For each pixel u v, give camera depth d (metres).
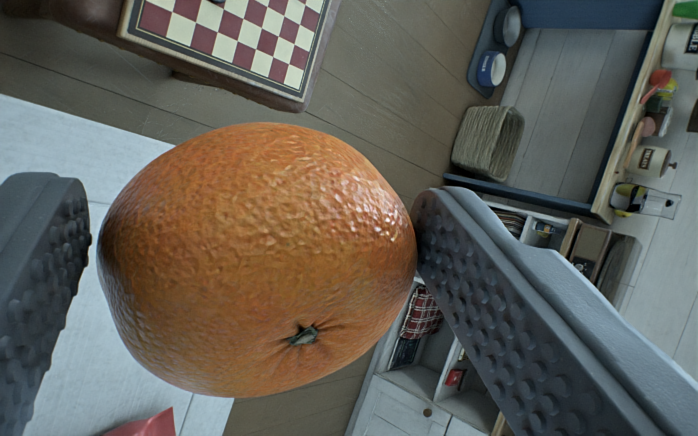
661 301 1.792
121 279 0.073
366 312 0.086
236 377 0.082
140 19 0.548
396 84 1.607
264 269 0.069
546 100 2.170
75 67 0.848
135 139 0.213
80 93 0.867
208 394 0.088
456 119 2.000
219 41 0.634
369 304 0.085
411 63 1.638
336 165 0.080
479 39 1.936
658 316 1.789
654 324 1.792
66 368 0.218
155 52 0.595
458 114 2.001
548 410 0.062
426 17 1.627
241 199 0.070
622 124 1.658
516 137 2.124
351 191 0.077
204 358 0.075
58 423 0.223
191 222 0.069
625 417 0.051
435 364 2.216
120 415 0.248
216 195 0.070
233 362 0.077
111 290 0.077
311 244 0.071
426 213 0.098
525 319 0.068
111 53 0.888
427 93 1.771
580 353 0.059
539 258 0.077
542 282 0.071
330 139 0.091
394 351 1.996
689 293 1.747
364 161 0.092
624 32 2.029
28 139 0.180
